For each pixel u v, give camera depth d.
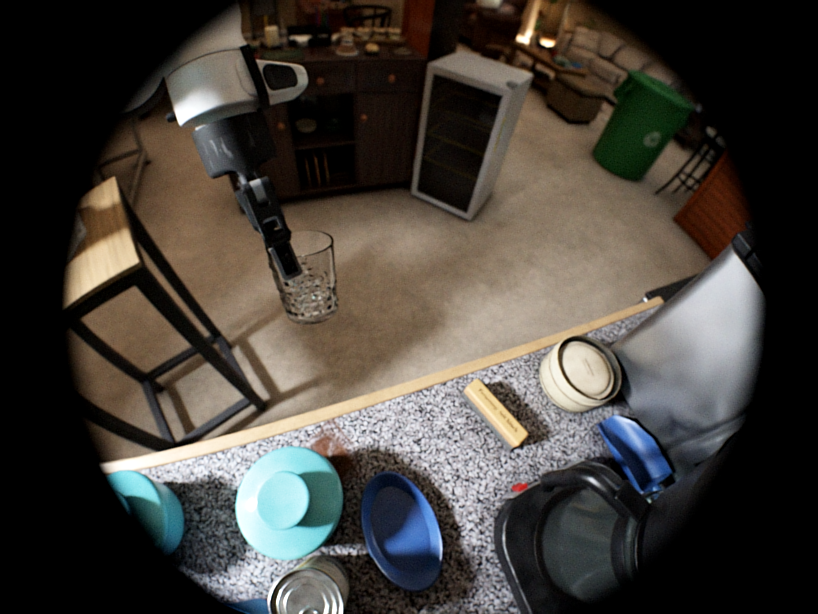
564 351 0.477
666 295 0.682
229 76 0.235
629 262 2.097
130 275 0.526
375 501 0.372
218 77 0.230
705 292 0.330
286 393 1.324
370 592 0.318
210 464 0.373
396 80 1.582
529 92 3.854
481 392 0.439
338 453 0.404
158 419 1.060
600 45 4.258
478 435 0.439
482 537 0.365
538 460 0.427
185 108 0.236
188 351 1.231
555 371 0.456
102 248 0.530
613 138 2.666
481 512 0.382
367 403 0.446
